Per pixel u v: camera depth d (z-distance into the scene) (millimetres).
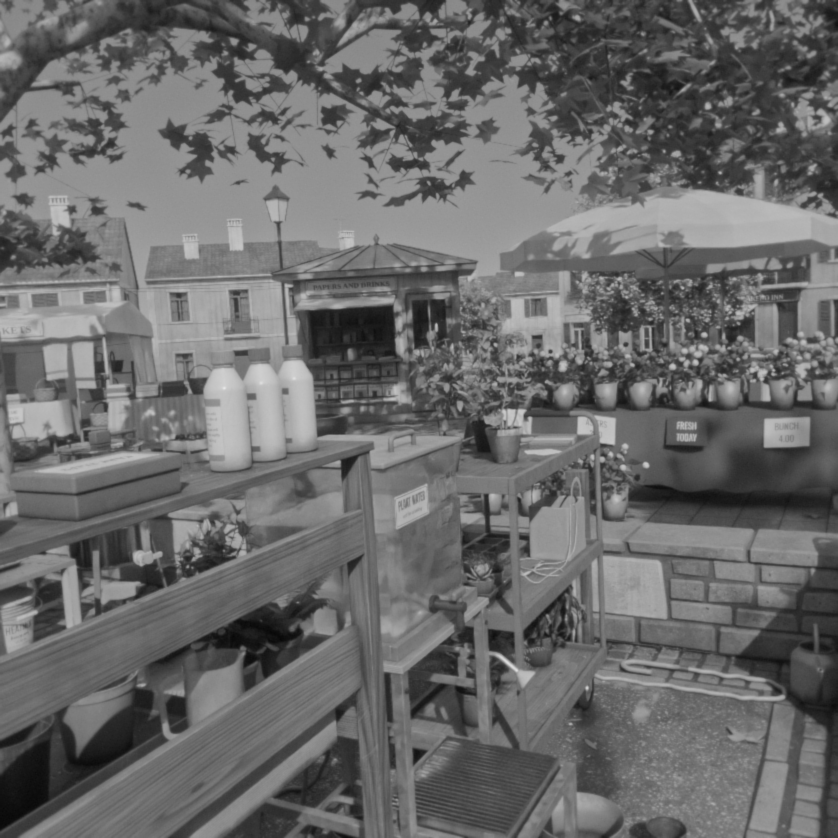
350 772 2635
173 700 1571
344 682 1680
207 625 1287
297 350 1598
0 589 3376
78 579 4518
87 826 1121
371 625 1719
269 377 1506
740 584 3772
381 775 1756
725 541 3847
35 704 1018
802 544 3728
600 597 3397
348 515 1641
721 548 3772
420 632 2060
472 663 2904
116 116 7507
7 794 1224
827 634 3624
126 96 7612
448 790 2138
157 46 7497
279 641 1713
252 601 1382
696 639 3875
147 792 1216
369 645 1720
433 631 2123
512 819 2001
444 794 2121
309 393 1603
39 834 1055
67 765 1415
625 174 4969
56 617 4901
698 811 2649
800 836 2510
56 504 1114
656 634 3957
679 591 3886
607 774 2891
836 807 2631
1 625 3491
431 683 3699
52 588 5459
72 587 3685
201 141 5378
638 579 3967
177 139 5623
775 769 2865
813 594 3634
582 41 4915
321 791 2885
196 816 1390
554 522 3180
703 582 3844
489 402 2873
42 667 1027
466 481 2582
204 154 5307
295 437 1596
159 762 1236
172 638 1221
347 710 1795
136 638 1160
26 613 3573
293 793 2882
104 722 1400
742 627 3791
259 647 1560
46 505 1123
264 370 1508
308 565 1522
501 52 6495
